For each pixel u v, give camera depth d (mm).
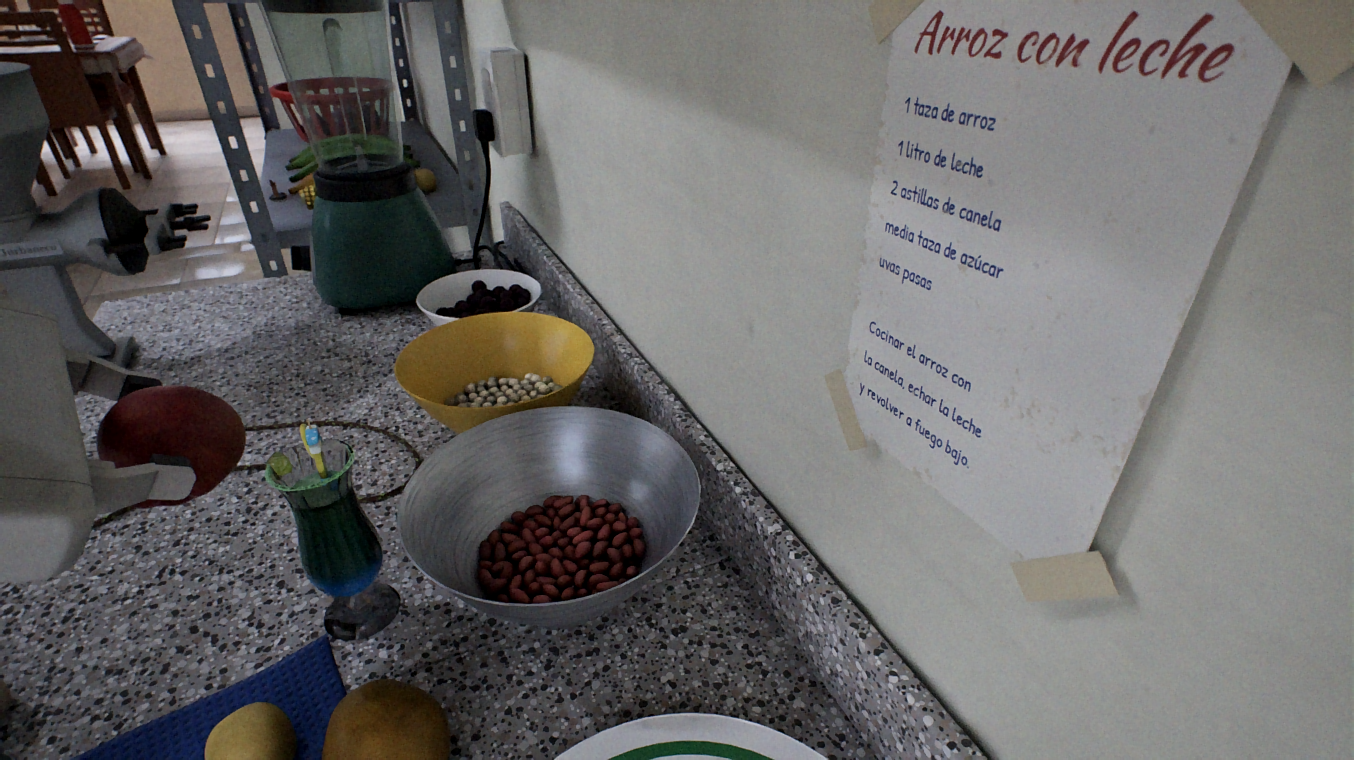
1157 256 210
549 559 488
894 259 315
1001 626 316
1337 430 185
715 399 543
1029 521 278
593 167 686
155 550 530
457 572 461
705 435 553
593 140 668
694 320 545
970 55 254
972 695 345
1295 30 169
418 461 622
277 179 1384
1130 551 249
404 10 1729
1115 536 253
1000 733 332
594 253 745
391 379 748
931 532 345
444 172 1452
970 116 260
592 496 546
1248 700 222
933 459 321
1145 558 244
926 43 271
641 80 535
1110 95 212
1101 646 269
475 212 1256
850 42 318
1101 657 270
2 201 646
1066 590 269
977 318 279
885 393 342
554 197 844
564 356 692
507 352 710
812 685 442
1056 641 289
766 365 457
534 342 708
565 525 507
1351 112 168
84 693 428
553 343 700
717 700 432
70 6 3892
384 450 641
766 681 444
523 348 710
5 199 647
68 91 3872
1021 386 267
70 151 4539
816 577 428
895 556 377
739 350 487
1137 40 202
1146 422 232
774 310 432
